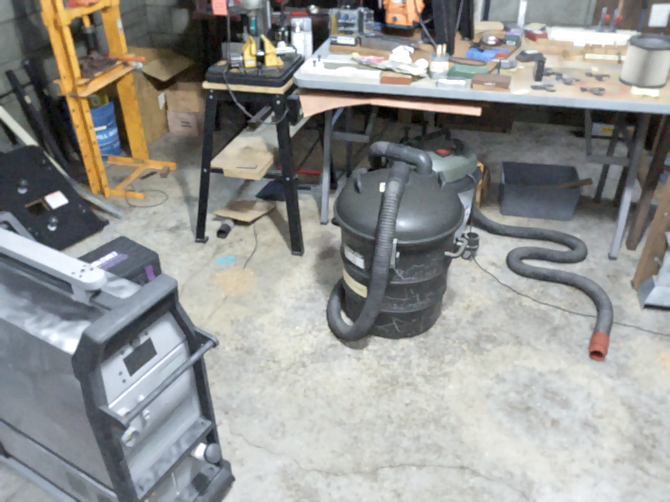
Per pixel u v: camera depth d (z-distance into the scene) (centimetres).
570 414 209.7
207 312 258.3
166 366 145.0
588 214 325.5
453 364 230.8
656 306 259.1
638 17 381.1
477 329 247.6
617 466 191.8
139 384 137.5
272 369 229.3
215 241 305.9
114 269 266.3
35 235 293.5
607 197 341.3
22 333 132.5
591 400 215.0
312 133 423.6
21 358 136.1
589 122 268.8
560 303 261.4
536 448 197.9
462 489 185.3
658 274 253.5
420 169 230.1
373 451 197.4
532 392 218.4
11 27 332.4
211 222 321.8
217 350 238.4
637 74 223.5
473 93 223.3
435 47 267.0
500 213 327.2
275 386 222.0
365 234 213.7
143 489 146.4
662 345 238.6
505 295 266.5
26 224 294.1
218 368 230.0
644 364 229.9
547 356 234.0
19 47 340.0
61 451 151.3
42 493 185.4
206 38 414.2
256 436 202.9
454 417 209.0
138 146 376.1
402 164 216.4
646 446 198.2
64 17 290.2
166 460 152.8
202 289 272.1
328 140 299.7
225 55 282.2
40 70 358.4
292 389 220.7
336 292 259.3
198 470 171.8
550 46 261.0
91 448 138.7
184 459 163.7
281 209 333.0
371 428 205.4
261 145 299.6
